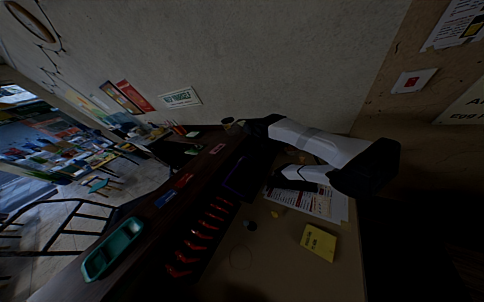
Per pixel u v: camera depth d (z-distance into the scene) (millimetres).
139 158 3174
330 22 417
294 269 333
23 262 1510
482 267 686
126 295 381
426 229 858
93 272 324
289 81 618
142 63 918
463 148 557
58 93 2560
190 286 359
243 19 498
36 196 2929
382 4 354
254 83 699
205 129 1313
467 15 319
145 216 435
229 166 755
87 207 2070
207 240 413
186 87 926
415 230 864
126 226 418
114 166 3176
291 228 410
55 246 1581
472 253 731
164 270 408
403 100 505
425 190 832
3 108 1962
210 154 660
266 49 549
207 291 342
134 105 1533
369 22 387
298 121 789
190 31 612
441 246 779
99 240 404
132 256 335
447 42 360
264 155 650
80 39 973
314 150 244
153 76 986
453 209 873
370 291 714
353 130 691
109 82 1318
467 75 395
